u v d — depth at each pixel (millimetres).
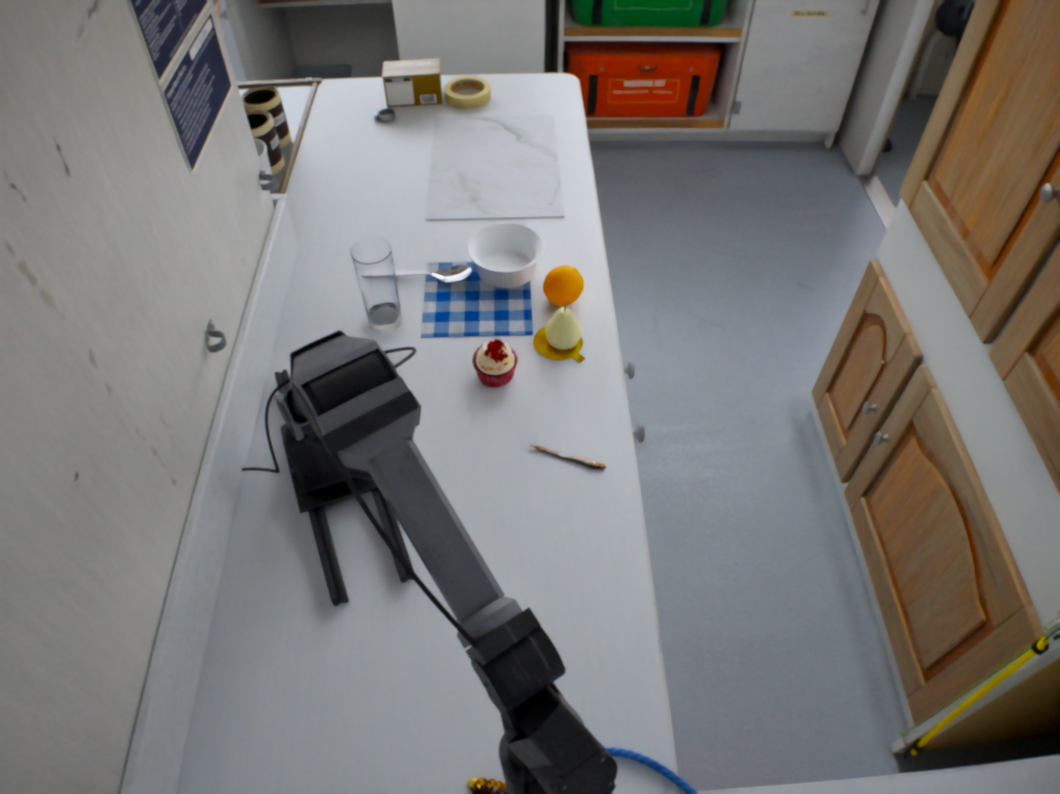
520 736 609
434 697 854
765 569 1939
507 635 578
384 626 907
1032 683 1263
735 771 1629
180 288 880
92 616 667
